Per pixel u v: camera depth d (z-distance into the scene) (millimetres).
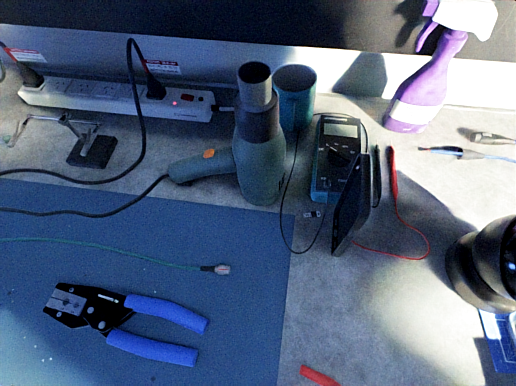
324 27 431
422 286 409
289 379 358
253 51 561
